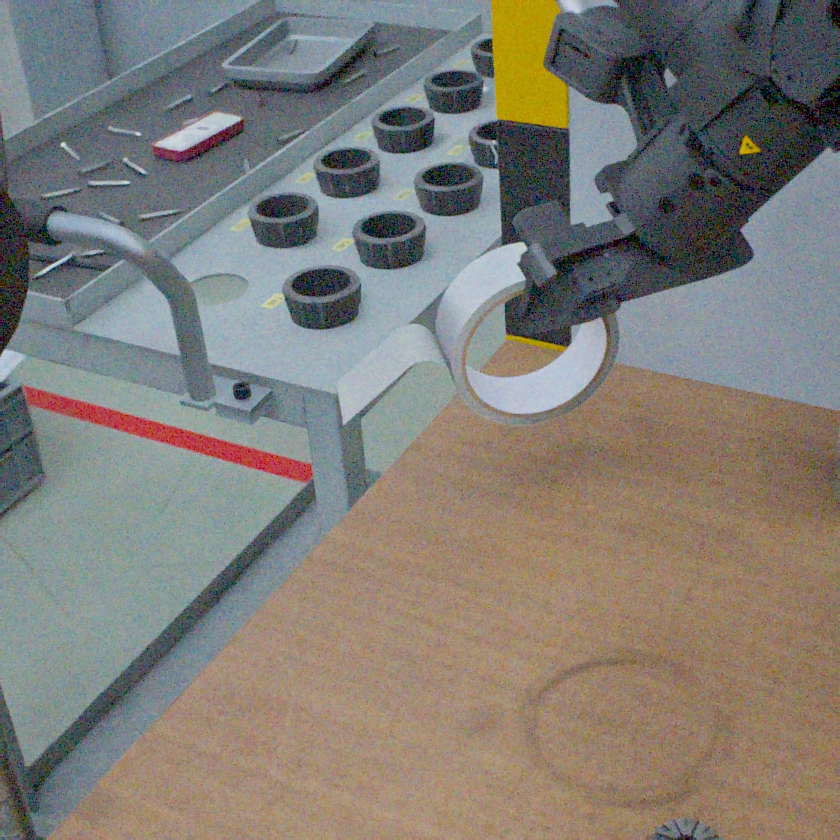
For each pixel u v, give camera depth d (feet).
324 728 2.188
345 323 3.628
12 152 4.686
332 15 5.686
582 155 2.821
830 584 2.376
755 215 2.702
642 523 2.548
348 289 3.599
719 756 2.083
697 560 2.453
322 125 4.563
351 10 5.630
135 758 2.165
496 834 1.994
